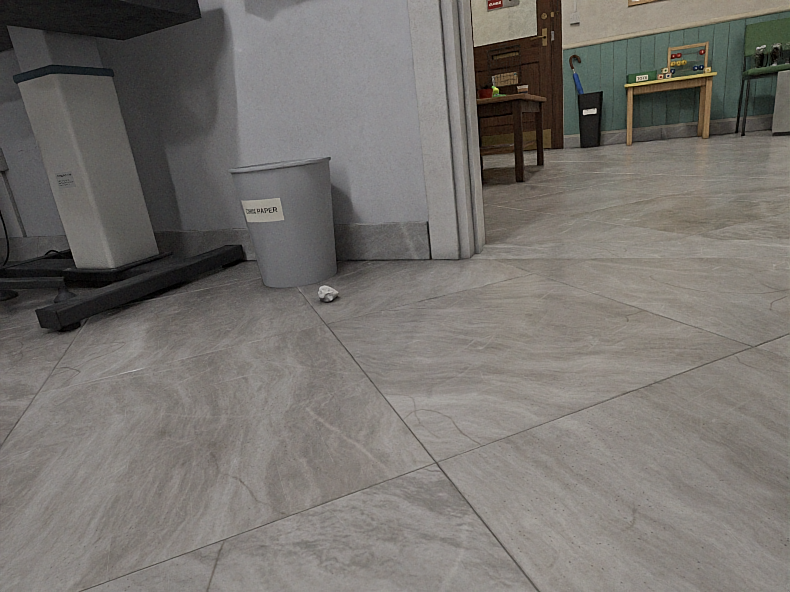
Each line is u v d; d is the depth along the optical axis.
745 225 1.215
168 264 1.322
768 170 2.016
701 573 0.336
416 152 1.187
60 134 1.228
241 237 1.480
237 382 0.705
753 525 0.369
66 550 0.427
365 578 0.365
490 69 4.868
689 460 0.444
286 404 0.627
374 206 1.280
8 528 0.462
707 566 0.341
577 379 0.603
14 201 1.914
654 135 4.548
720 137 3.953
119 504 0.477
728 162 2.406
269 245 1.125
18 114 1.743
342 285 1.120
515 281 1.002
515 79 4.819
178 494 0.482
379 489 0.455
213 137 1.422
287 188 1.074
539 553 0.367
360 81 1.188
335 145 1.270
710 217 1.340
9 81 1.707
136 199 1.374
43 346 0.956
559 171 2.905
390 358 0.722
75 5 0.988
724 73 4.200
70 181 1.269
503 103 2.549
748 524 0.370
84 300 1.049
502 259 1.175
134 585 0.383
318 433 0.556
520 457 0.475
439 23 1.058
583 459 0.462
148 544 0.422
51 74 1.174
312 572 0.375
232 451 0.541
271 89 1.294
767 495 0.394
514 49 4.813
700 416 0.503
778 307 0.734
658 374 0.592
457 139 1.137
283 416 0.600
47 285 1.239
